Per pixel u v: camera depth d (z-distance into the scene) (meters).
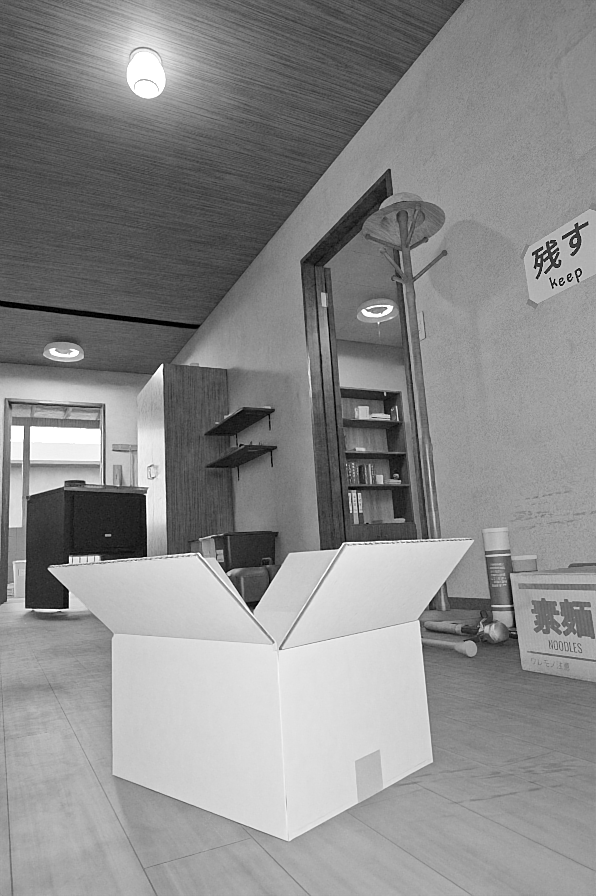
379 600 0.645
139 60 2.547
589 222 1.895
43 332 5.520
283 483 3.882
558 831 0.529
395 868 0.484
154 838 0.566
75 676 1.482
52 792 0.702
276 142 3.208
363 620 0.651
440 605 2.146
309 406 3.583
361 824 0.567
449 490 2.451
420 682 0.732
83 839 0.573
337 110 3.006
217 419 4.778
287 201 3.743
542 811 0.570
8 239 3.966
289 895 0.455
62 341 5.763
